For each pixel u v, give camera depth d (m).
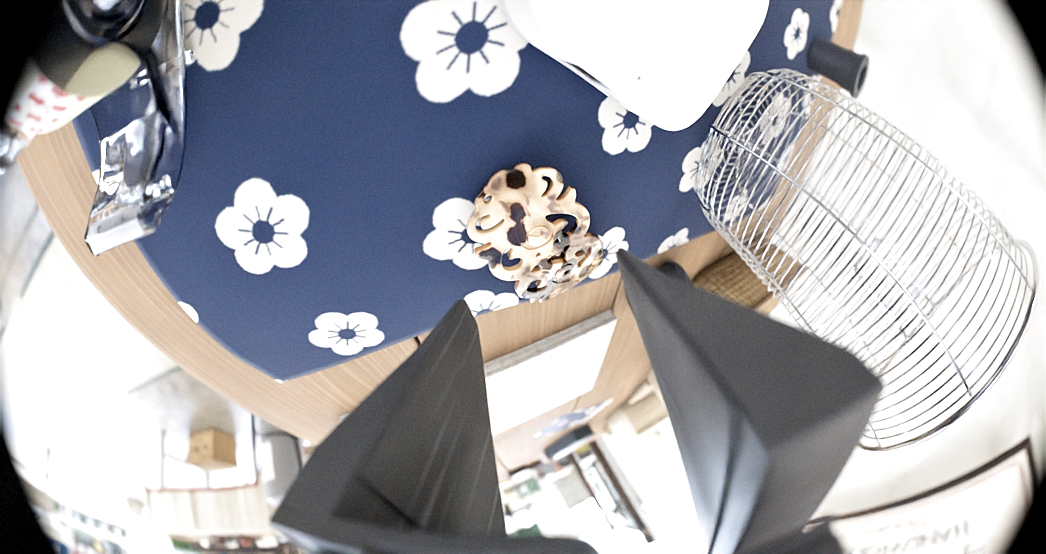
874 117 0.212
